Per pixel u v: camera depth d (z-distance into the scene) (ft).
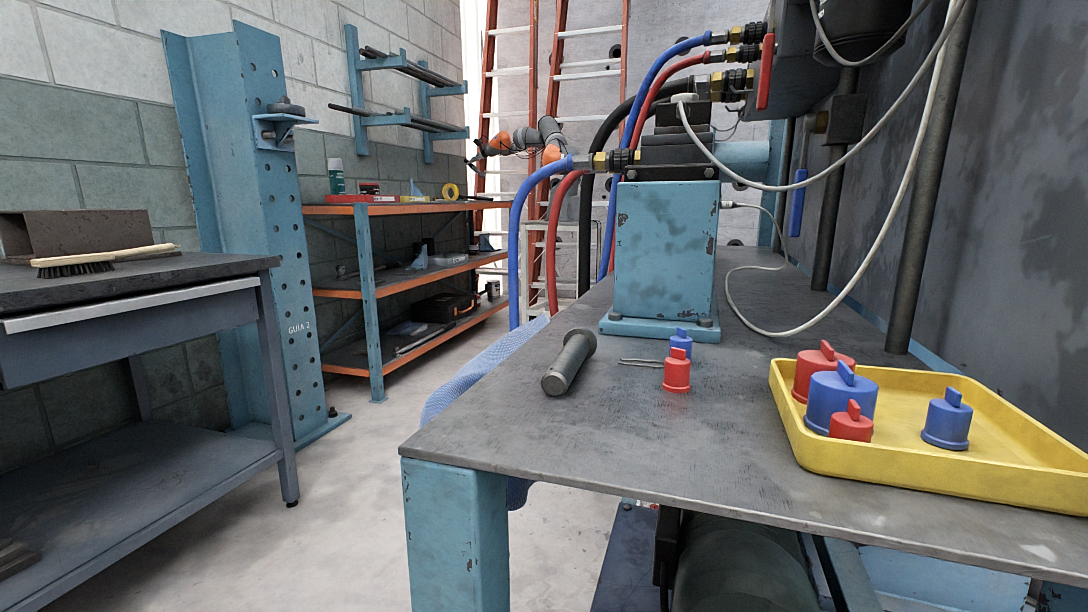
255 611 3.561
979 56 1.318
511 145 11.269
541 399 1.121
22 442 4.399
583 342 1.327
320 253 7.573
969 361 1.245
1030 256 1.052
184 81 5.311
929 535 0.673
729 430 0.969
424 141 10.075
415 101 9.732
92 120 4.713
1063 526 0.694
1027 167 1.086
